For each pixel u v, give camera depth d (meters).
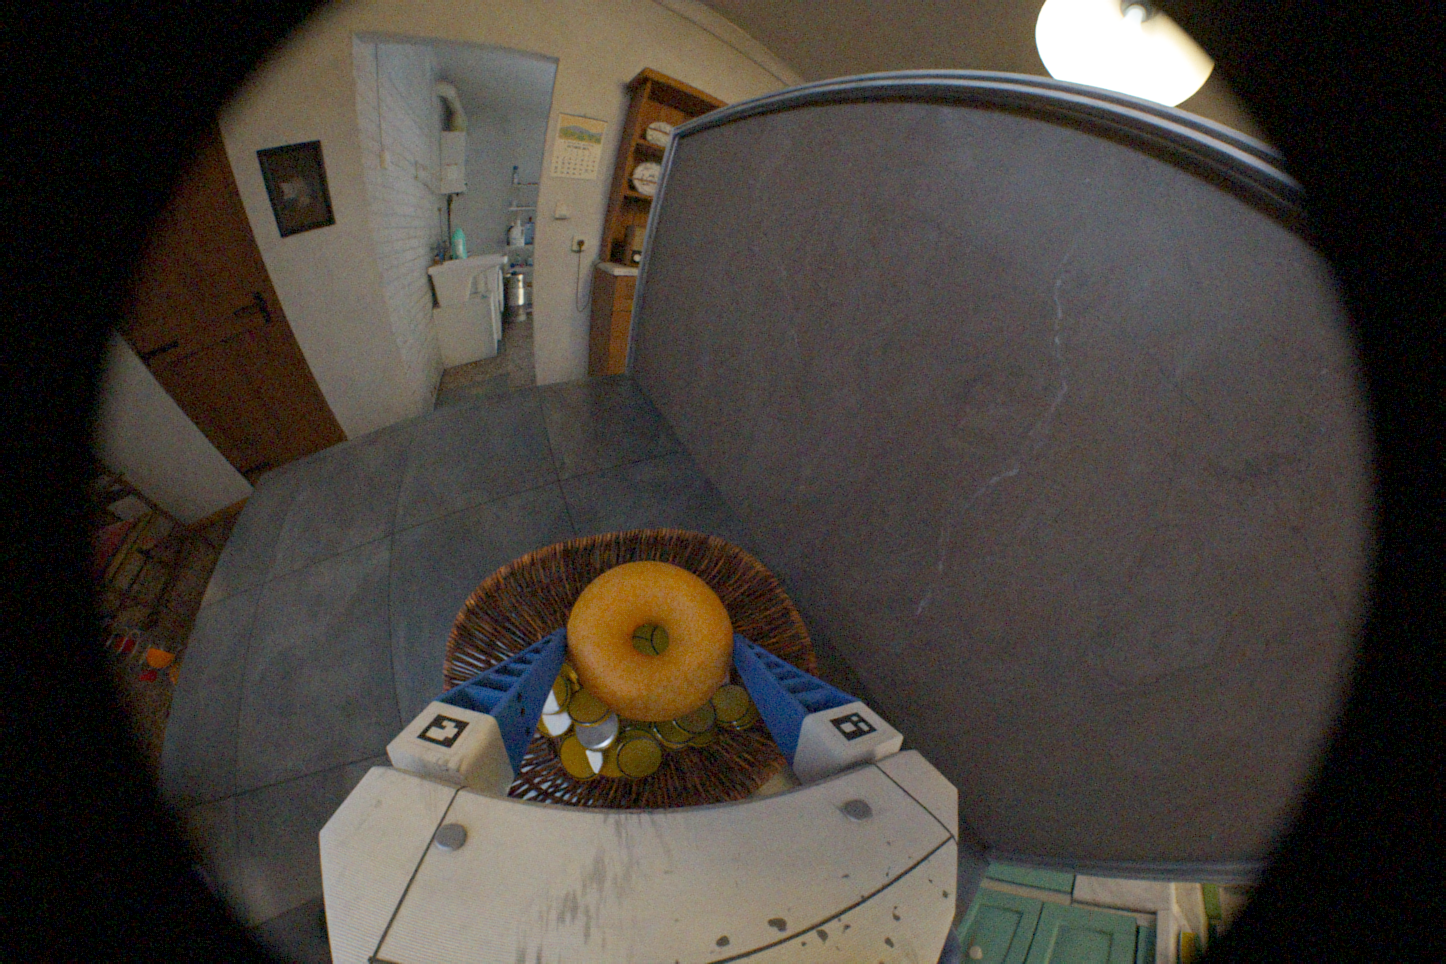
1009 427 0.181
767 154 0.237
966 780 0.246
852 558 0.371
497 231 1.855
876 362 0.269
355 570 0.230
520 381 1.785
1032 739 0.173
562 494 0.477
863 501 0.336
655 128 0.720
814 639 0.438
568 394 0.671
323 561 0.199
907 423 0.265
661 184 0.412
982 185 0.105
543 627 0.326
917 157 0.128
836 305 0.279
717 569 0.398
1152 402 0.072
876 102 0.112
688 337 0.529
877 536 0.332
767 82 0.632
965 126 0.079
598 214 1.013
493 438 0.505
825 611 0.438
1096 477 0.124
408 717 0.171
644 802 0.193
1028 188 0.079
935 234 0.162
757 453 0.469
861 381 0.292
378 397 0.841
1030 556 0.185
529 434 0.544
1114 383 0.094
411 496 0.352
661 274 0.541
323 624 0.157
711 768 0.249
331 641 0.154
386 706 0.161
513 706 0.064
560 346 1.513
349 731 0.111
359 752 0.105
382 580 0.250
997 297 0.149
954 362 0.205
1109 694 0.107
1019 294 0.132
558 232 0.974
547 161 0.637
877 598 0.351
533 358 2.045
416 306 0.964
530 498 0.450
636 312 0.667
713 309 0.446
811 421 0.366
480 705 0.060
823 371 0.327
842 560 0.386
